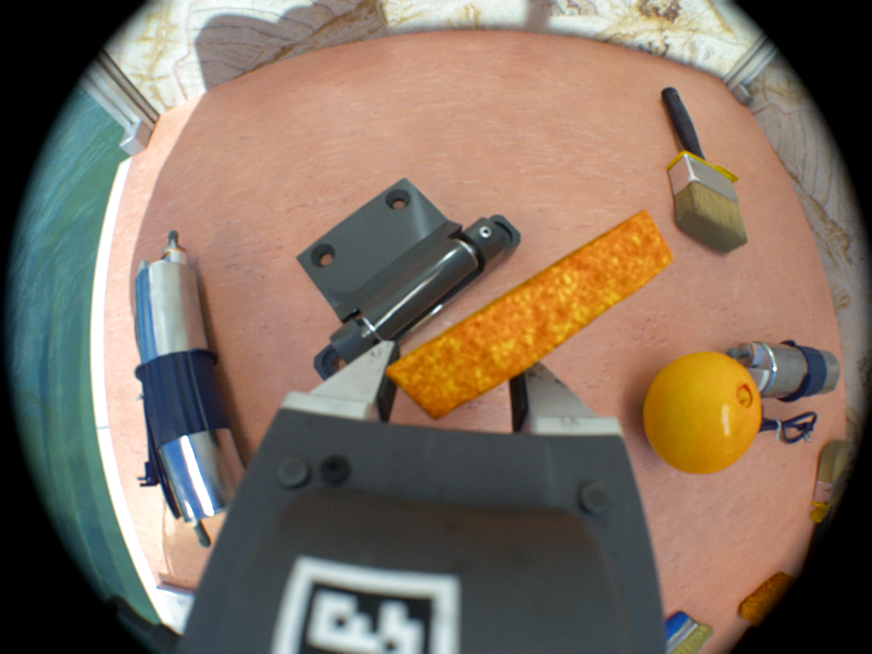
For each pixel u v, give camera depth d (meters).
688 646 0.138
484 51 0.250
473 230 0.164
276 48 0.222
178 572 0.154
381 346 0.111
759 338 0.210
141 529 0.158
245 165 0.215
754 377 0.166
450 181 0.217
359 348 0.151
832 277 0.222
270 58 0.232
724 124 0.263
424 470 0.052
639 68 0.266
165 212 0.206
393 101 0.230
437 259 0.163
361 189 0.213
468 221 0.212
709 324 0.208
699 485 0.185
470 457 0.054
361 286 0.178
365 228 0.185
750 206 0.238
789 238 0.237
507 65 0.246
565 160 0.226
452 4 0.219
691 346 0.204
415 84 0.235
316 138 0.221
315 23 0.208
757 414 0.113
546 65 0.250
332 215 0.209
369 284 0.176
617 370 0.199
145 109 0.202
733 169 0.246
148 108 0.206
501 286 0.205
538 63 0.250
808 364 0.150
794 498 0.180
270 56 0.229
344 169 0.216
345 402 0.084
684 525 0.179
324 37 0.230
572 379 0.196
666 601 0.165
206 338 0.191
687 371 0.145
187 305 0.161
